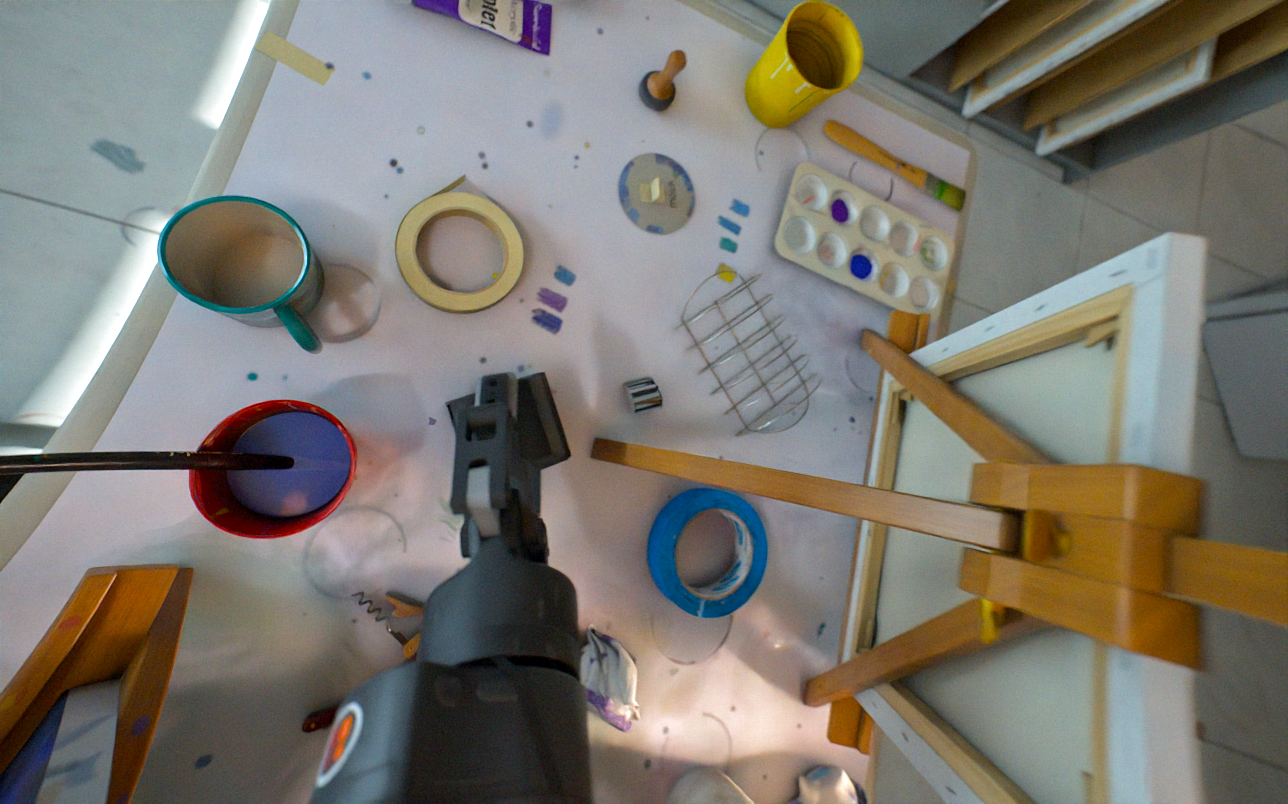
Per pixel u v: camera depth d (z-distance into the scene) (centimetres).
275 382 57.5
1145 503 27.4
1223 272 221.1
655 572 65.3
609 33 72.1
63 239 114.4
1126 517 27.4
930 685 51.3
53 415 111.7
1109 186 206.9
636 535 67.2
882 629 62.9
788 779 70.3
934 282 83.0
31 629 51.8
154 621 49.0
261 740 55.0
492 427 36.2
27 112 115.6
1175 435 31.4
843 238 78.8
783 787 70.0
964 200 87.0
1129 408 33.2
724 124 76.1
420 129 63.9
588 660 61.3
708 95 75.7
